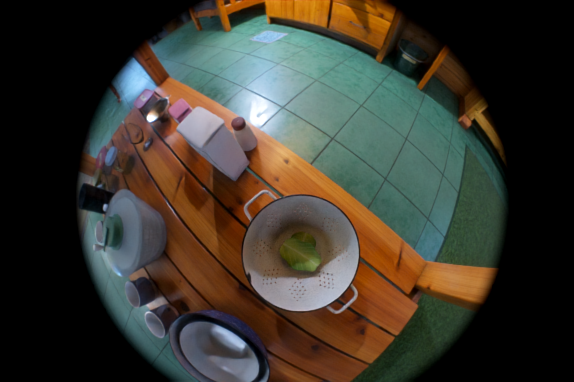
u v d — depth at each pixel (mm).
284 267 382
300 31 986
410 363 451
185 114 358
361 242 413
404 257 399
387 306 370
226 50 934
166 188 455
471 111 631
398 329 348
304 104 767
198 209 439
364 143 714
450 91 861
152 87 895
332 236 375
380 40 695
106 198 357
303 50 895
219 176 459
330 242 380
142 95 495
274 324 369
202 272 400
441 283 286
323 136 722
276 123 741
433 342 469
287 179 453
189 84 850
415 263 393
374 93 793
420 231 620
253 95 789
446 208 639
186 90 558
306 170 458
